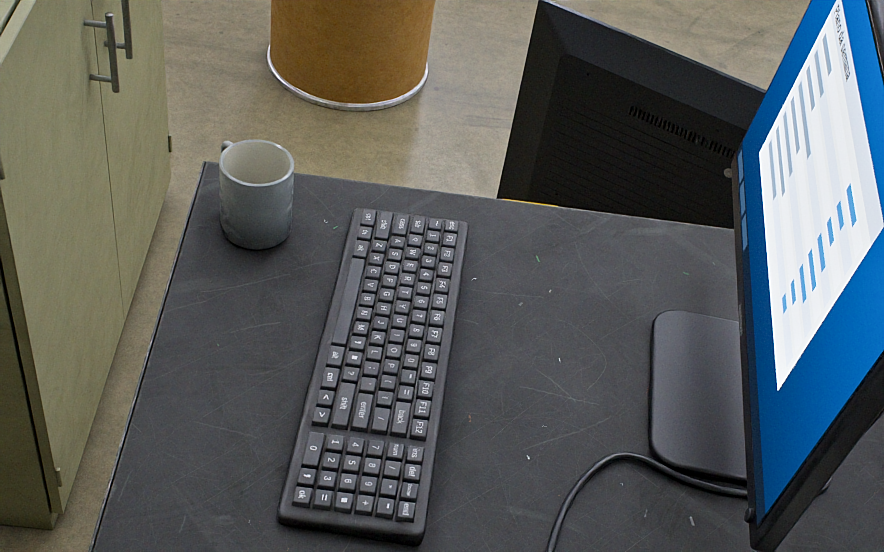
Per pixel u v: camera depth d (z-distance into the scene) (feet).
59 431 6.066
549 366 4.044
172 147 8.871
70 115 5.568
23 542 6.392
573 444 3.819
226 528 3.409
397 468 3.550
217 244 4.219
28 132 4.952
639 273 4.446
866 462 3.952
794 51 3.913
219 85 9.493
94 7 5.769
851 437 2.801
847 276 2.953
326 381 3.765
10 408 5.694
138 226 7.447
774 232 3.644
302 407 3.760
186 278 4.080
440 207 4.542
